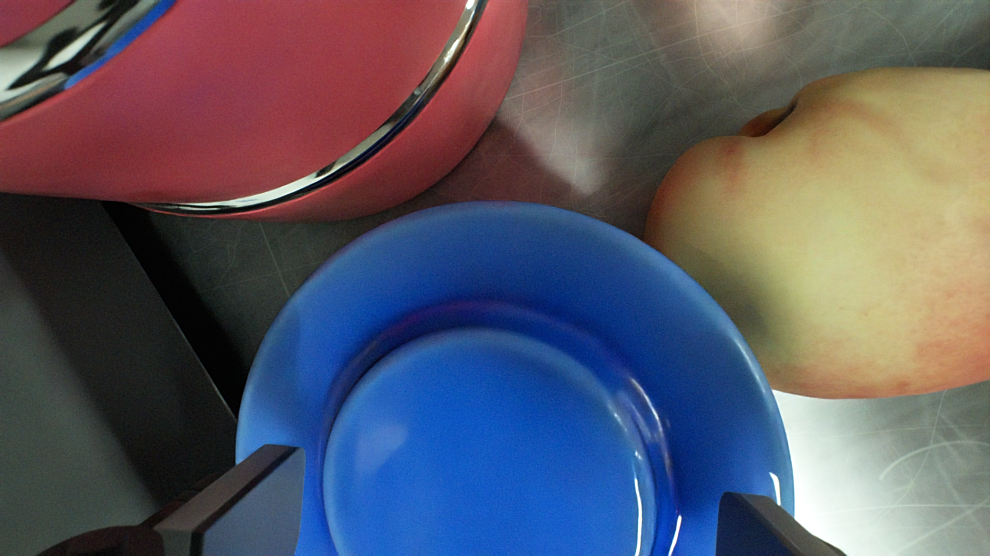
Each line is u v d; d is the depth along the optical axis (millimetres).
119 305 184
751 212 118
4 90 64
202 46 71
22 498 154
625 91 194
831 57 181
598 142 196
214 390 198
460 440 116
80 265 181
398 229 128
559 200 199
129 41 64
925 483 179
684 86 190
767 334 121
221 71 78
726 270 122
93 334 168
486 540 115
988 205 104
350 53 96
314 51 88
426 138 151
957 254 105
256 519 87
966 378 117
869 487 181
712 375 116
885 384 119
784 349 121
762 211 117
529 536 113
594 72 196
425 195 208
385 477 119
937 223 105
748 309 121
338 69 97
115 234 204
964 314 107
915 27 177
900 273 107
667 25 191
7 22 59
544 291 123
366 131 129
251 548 86
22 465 154
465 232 125
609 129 195
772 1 184
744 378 114
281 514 98
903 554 180
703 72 189
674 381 118
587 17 196
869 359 114
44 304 161
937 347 110
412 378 118
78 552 62
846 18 180
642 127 193
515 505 114
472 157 205
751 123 155
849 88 122
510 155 202
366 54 100
